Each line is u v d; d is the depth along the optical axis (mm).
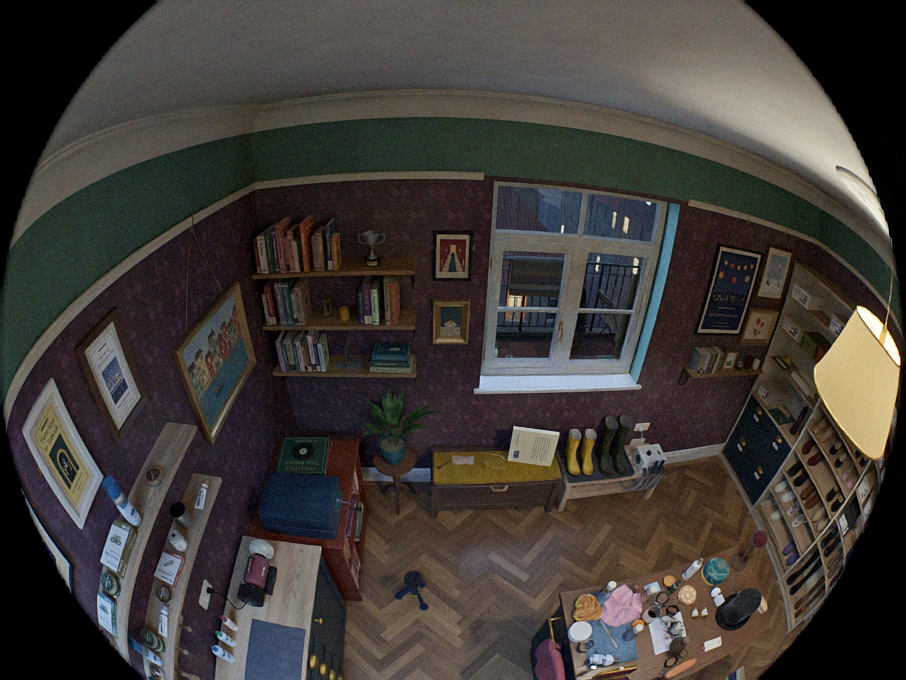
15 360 413
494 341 2801
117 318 936
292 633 1335
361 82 1244
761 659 1259
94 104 288
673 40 307
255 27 320
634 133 1901
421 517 2978
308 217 2074
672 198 2127
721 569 1482
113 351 925
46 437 540
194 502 1280
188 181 1313
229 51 404
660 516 2895
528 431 2720
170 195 1199
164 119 898
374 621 2187
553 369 2940
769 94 330
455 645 2062
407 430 2643
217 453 1656
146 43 191
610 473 2883
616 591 1557
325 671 1408
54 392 602
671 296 2489
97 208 768
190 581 1179
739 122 773
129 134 762
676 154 1974
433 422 2963
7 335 358
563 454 3092
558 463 3124
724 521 2729
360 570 2438
